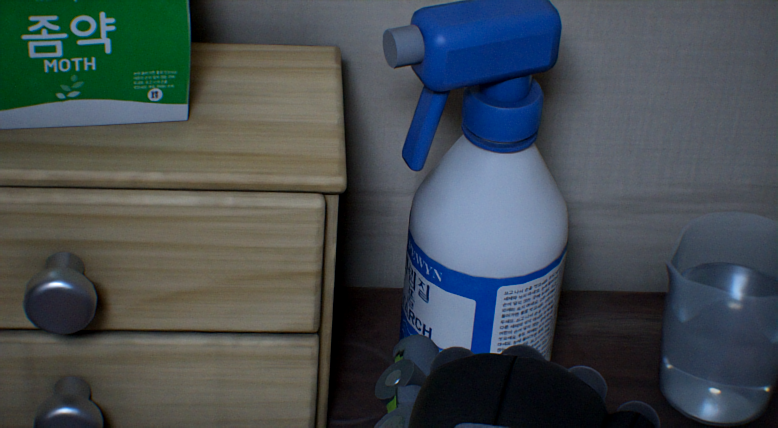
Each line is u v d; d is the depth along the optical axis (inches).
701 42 34.69
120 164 30.31
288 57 33.06
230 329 31.79
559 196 32.36
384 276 37.85
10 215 30.08
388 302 37.06
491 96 30.75
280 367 32.38
